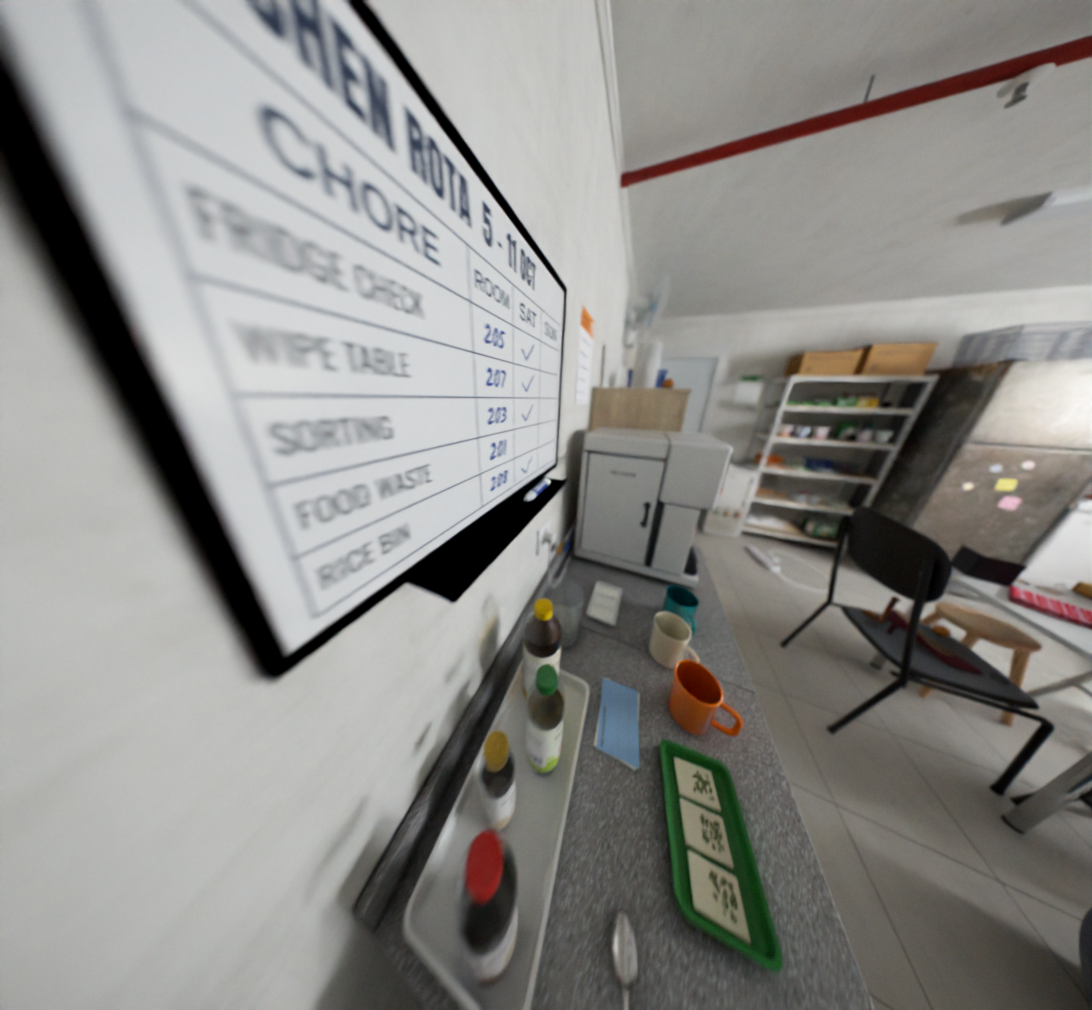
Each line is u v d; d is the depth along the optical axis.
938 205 1.088
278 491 0.155
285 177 0.138
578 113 0.507
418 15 0.198
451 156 0.234
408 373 0.227
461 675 0.414
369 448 0.204
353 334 0.181
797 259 1.526
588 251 0.712
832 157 0.890
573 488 1.012
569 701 0.506
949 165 0.907
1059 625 0.865
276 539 0.158
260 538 0.151
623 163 0.928
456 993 0.246
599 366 1.133
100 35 0.090
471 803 0.377
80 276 0.092
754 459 2.782
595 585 0.826
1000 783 0.958
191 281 0.115
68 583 0.105
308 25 0.137
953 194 1.030
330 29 0.145
